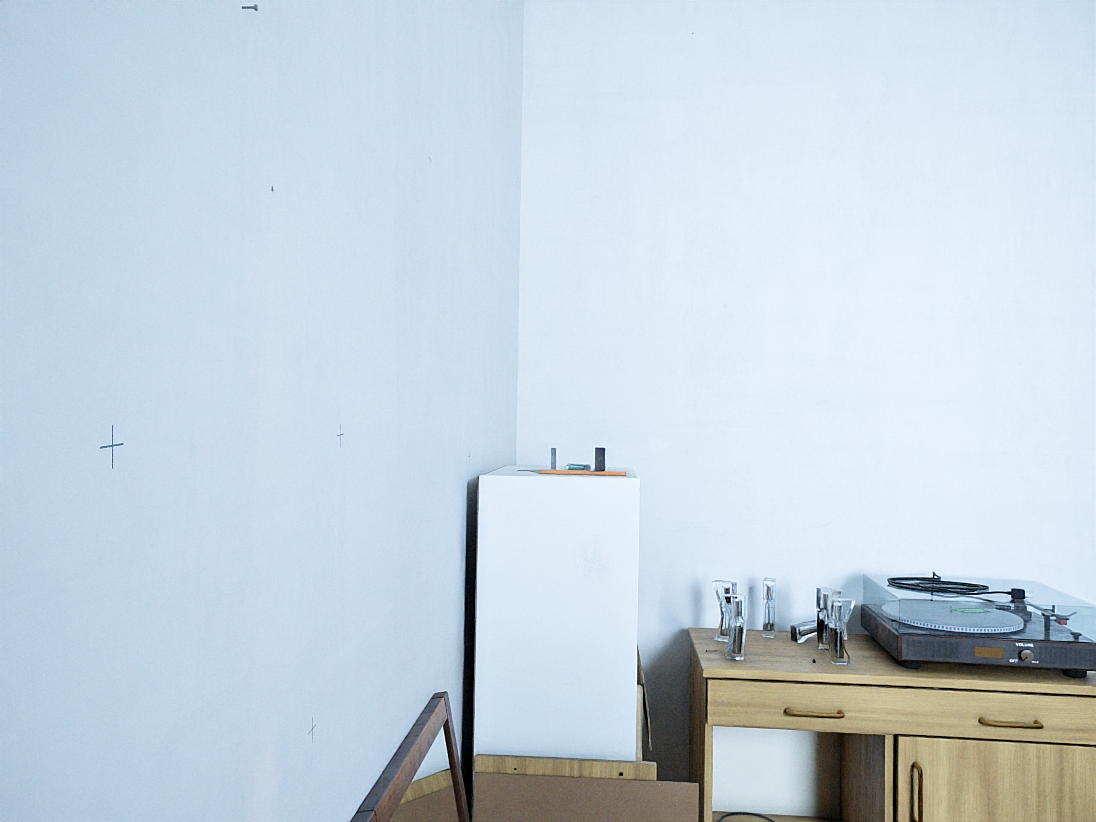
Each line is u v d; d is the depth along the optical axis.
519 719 1.620
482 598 1.625
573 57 2.530
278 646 0.742
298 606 0.787
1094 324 2.427
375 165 1.013
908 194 2.463
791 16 2.488
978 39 2.452
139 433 0.520
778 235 2.487
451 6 1.455
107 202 0.484
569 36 2.531
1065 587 2.429
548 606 1.617
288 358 0.752
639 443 2.512
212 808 0.627
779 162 2.488
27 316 0.421
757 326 2.490
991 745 1.997
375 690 1.053
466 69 1.606
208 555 0.611
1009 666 2.043
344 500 0.916
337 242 0.879
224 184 0.626
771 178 2.489
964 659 2.051
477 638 1.626
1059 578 2.430
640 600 2.510
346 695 0.937
